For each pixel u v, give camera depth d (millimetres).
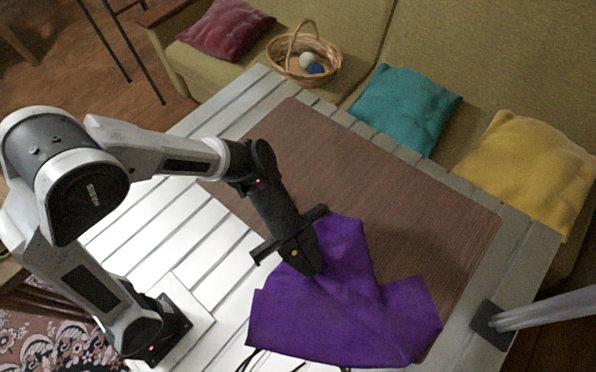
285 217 486
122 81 2090
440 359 513
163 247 641
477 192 663
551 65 1020
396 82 1118
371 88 1164
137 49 2260
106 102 1994
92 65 2195
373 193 673
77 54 2270
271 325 550
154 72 2118
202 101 1807
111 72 2144
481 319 529
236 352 535
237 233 647
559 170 895
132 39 2325
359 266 577
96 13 2536
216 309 584
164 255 632
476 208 641
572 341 1180
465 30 1116
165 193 707
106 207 260
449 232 619
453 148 1122
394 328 513
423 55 1236
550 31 980
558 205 865
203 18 1477
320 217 533
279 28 1531
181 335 541
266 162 461
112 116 1927
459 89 1217
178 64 1515
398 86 1106
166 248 639
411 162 712
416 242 612
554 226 863
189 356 536
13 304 961
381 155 722
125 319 390
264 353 536
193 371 524
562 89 1027
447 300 555
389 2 1227
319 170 711
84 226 255
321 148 742
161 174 322
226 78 1380
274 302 568
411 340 504
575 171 904
